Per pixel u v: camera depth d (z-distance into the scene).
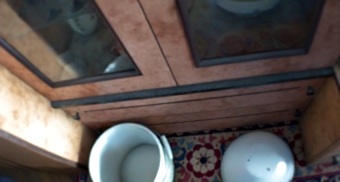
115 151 0.996
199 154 1.004
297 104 0.772
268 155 0.781
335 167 0.801
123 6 0.412
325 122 0.647
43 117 0.730
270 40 0.656
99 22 0.901
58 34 0.826
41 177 1.159
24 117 0.644
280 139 0.836
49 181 1.135
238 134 0.997
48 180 1.139
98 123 0.945
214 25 0.737
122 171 1.049
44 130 0.725
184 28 0.460
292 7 0.691
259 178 0.758
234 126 0.959
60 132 0.807
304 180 0.821
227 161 0.869
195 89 0.656
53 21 0.799
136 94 0.696
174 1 0.402
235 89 0.680
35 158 0.782
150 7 0.415
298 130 0.925
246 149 0.822
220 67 0.582
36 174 1.176
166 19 0.442
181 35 0.482
